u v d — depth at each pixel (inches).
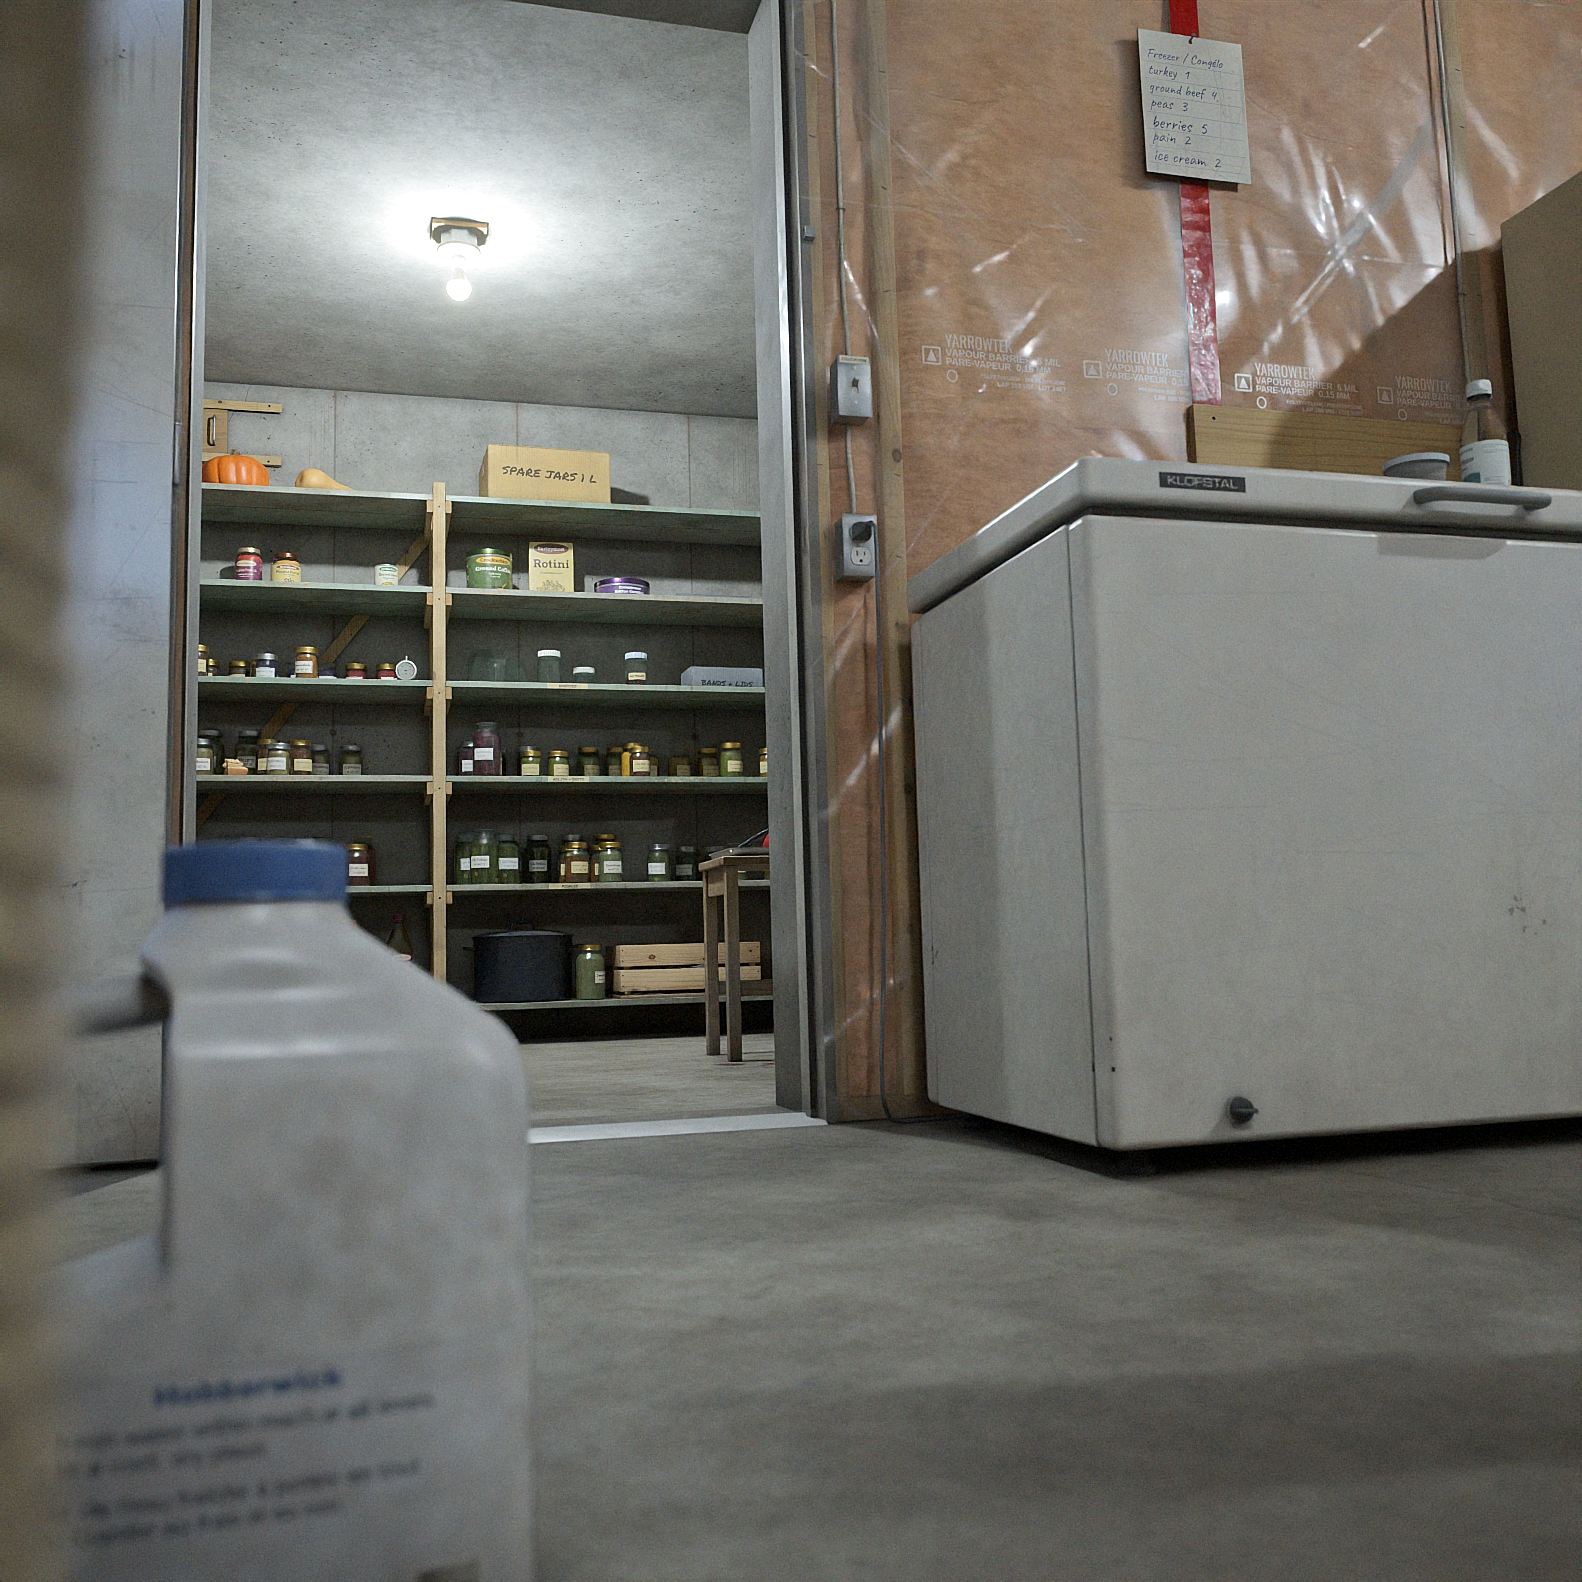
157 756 82.11
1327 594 73.00
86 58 5.12
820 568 96.30
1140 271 105.55
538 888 182.65
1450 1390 35.28
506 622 199.85
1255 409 105.76
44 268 4.67
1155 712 69.69
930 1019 89.29
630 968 199.05
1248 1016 69.19
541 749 199.18
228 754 188.44
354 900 190.54
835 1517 28.60
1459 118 114.78
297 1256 22.37
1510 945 73.55
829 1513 28.81
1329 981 70.56
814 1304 45.75
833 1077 92.68
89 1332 21.42
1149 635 70.07
